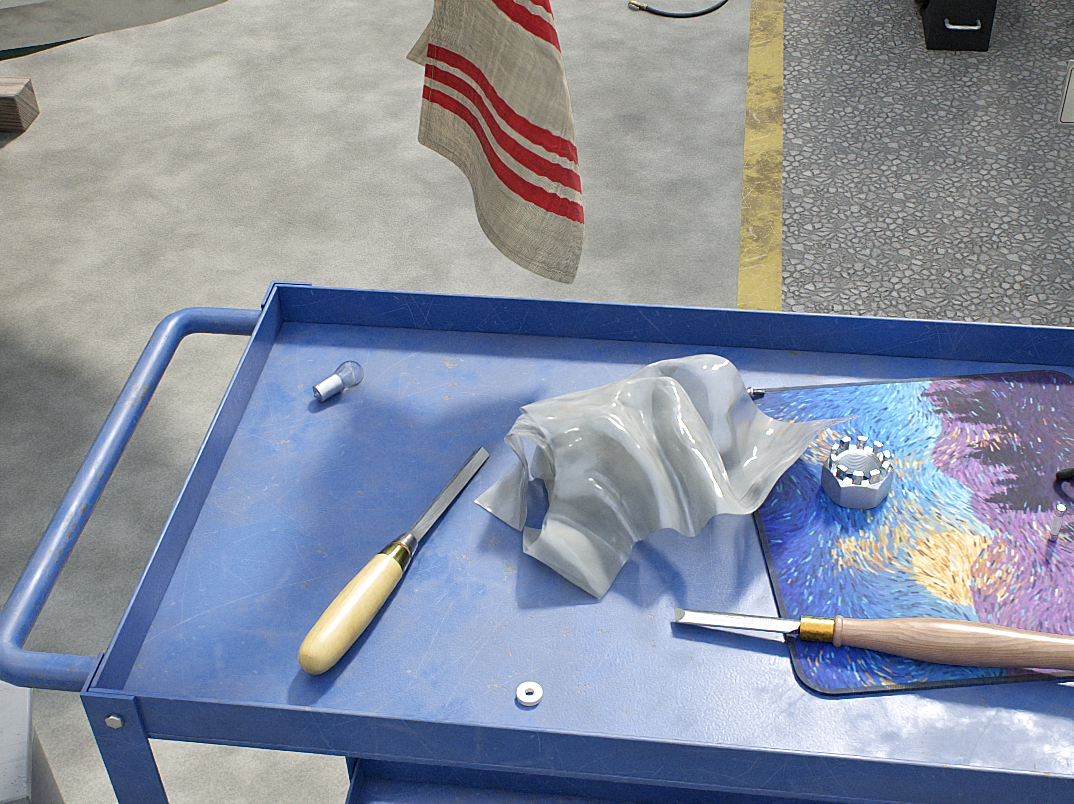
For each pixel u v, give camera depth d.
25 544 2.231
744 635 1.004
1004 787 0.876
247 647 1.007
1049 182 2.944
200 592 1.048
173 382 2.524
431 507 1.088
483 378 1.226
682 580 1.045
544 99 1.095
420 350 1.258
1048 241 2.784
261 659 0.999
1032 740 0.931
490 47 1.094
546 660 0.992
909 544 1.061
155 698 0.928
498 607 1.030
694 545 1.071
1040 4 3.565
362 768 1.718
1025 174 2.970
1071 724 0.940
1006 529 1.070
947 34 3.368
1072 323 2.586
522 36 1.070
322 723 0.922
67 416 2.461
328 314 1.283
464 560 1.065
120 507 2.288
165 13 2.294
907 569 1.043
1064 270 2.710
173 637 1.016
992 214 2.860
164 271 2.783
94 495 1.099
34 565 1.034
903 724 0.943
